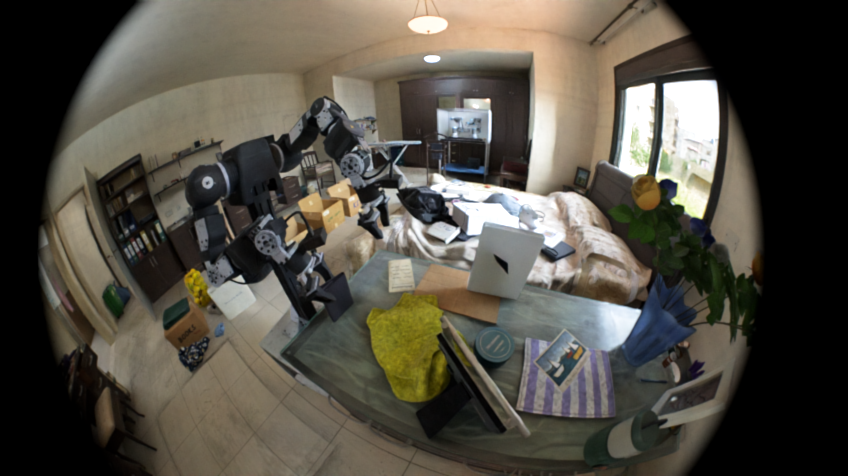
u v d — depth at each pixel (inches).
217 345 45.69
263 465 20.94
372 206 18.96
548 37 48.81
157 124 43.54
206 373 36.59
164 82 30.29
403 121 194.12
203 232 13.43
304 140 20.34
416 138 199.32
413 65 144.33
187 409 24.85
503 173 114.10
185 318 41.04
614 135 47.94
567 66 54.14
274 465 21.74
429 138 193.33
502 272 18.89
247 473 17.85
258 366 42.34
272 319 56.64
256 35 43.63
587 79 51.95
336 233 101.49
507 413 5.94
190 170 75.67
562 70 57.21
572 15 24.41
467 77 140.52
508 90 131.83
